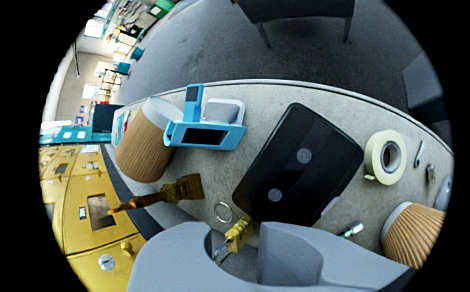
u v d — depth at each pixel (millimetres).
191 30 1170
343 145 86
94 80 2984
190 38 1165
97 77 3109
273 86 137
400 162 66
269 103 140
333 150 90
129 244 80
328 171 92
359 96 97
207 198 184
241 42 883
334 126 89
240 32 879
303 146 100
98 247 52
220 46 972
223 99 151
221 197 173
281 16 442
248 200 122
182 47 1222
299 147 101
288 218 107
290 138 104
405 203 65
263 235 81
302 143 100
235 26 895
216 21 991
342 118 109
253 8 392
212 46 1012
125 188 205
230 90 159
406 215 50
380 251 78
